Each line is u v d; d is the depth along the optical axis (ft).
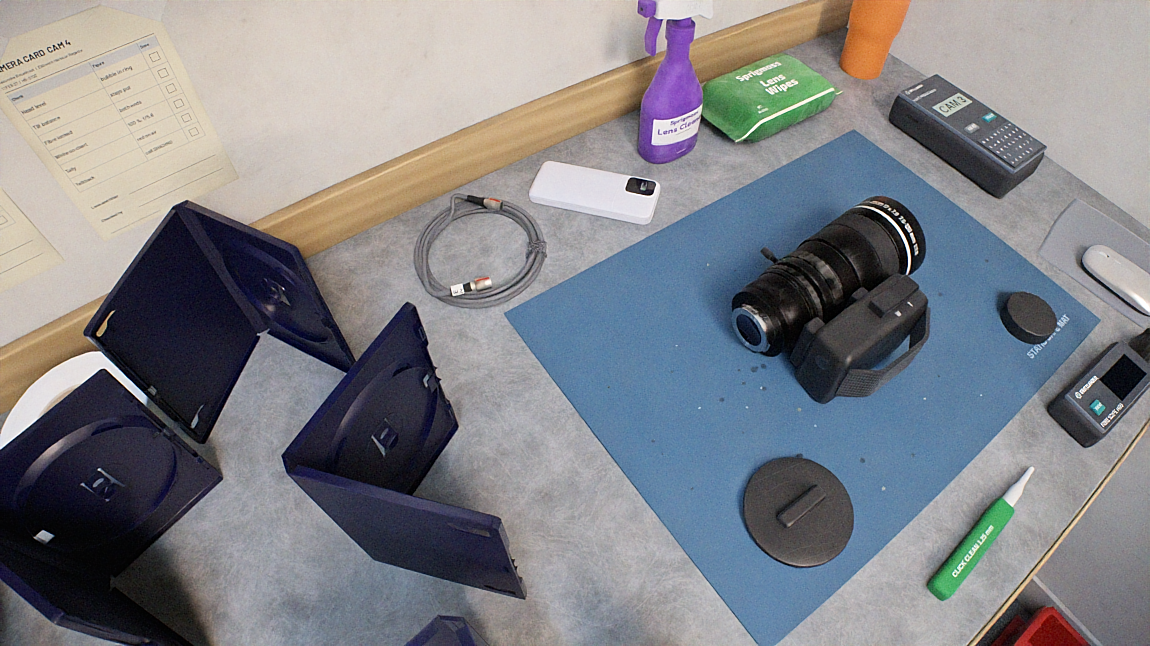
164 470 1.626
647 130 2.530
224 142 1.911
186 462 1.683
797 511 1.694
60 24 1.402
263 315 2.073
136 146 1.734
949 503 1.769
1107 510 3.325
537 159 2.676
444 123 2.396
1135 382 1.869
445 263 2.331
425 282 2.208
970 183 2.617
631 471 1.843
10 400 1.912
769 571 1.662
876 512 1.754
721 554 1.693
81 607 1.222
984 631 1.549
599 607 1.619
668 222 2.453
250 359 2.078
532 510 1.780
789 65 2.829
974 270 2.305
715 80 2.754
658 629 1.584
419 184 2.434
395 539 1.404
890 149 2.742
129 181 1.788
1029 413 1.942
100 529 1.524
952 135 2.591
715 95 2.734
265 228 2.142
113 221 1.835
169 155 1.819
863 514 1.752
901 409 1.954
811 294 1.897
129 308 1.533
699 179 2.602
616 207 2.436
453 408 1.975
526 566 1.684
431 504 1.158
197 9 1.596
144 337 1.600
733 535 1.725
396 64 2.103
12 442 1.208
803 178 2.601
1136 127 2.399
